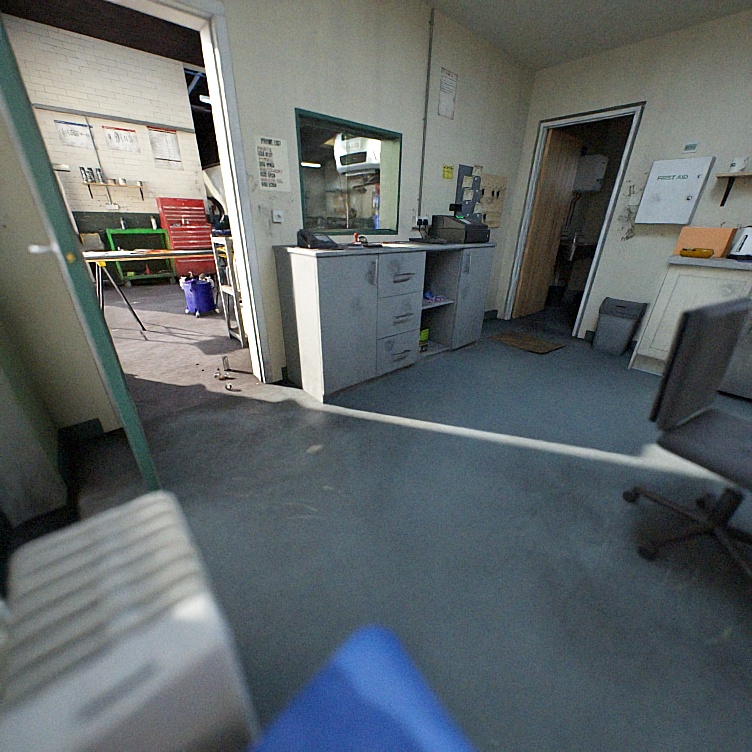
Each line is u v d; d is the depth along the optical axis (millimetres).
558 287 4924
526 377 2639
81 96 4645
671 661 942
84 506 1392
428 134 2642
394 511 1403
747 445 1103
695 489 1558
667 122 2663
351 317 2088
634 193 2929
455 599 1083
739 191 2482
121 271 5203
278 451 1744
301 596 1081
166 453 1711
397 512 1399
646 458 1757
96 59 4622
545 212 3804
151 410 2080
